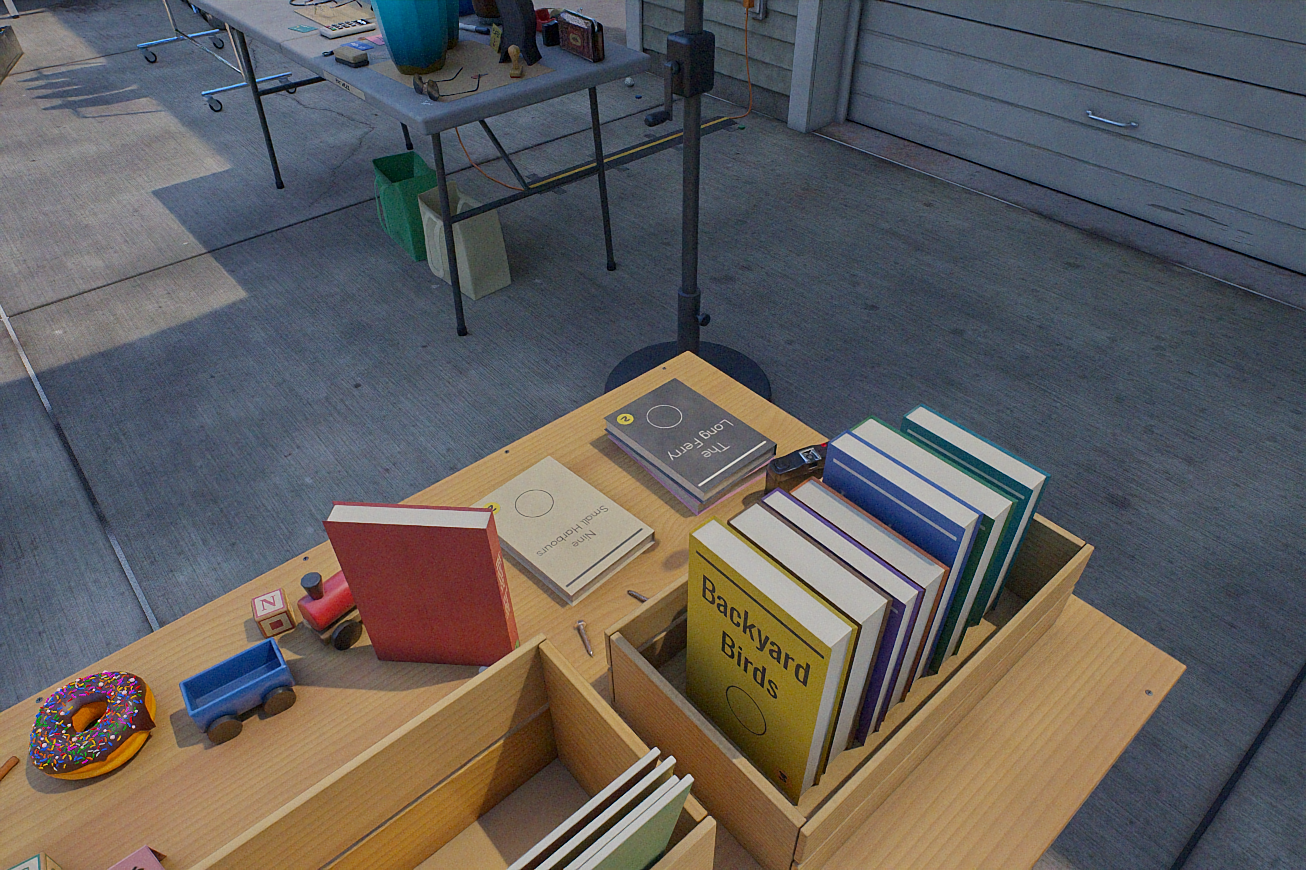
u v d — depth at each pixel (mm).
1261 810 1460
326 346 2597
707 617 699
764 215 3224
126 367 2529
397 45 2212
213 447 2242
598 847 405
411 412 2341
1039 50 3137
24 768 777
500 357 2536
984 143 3468
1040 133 3272
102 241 3153
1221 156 2836
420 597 782
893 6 3508
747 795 650
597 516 982
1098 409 2301
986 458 771
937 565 676
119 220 3285
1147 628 1752
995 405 2321
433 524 718
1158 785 1497
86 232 3212
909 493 684
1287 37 2561
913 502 685
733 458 1025
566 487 1020
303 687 837
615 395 1189
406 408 2355
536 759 737
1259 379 2390
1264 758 1532
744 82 4053
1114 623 879
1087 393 2355
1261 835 1428
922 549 702
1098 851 1413
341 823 593
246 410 2361
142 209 3357
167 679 847
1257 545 1920
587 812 419
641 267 2936
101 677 796
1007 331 2596
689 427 1071
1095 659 846
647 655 802
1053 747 776
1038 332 2589
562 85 2239
